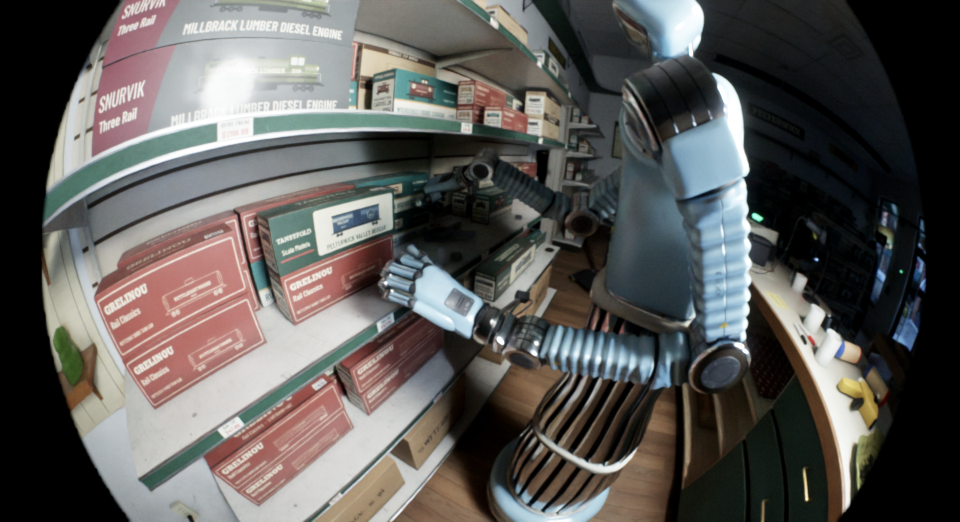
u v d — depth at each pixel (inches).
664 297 12.85
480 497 32.62
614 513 27.54
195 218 13.70
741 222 7.23
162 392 6.55
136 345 5.23
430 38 26.36
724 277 8.26
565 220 26.90
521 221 47.69
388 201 23.81
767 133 101.44
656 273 12.86
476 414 44.60
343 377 25.75
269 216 14.56
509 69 39.75
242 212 15.41
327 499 16.10
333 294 20.55
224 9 5.16
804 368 12.01
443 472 36.65
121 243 6.64
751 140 111.30
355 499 20.31
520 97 63.48
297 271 17.01
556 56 82.42
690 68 5.95
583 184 121.74
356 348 18.06
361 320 19.52
